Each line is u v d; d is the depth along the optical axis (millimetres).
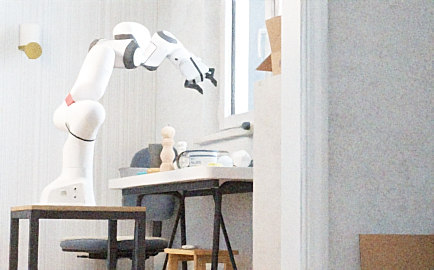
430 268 2417
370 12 2454
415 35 2510
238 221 4211
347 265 2354
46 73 4988
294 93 2367
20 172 4881
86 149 3395
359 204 2386
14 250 3471
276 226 2575
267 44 4199
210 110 4663
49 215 3186
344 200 2368
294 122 2359
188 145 4789
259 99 2709
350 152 2389
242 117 4395
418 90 2498
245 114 4367
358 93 2415
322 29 2365
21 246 4848
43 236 4902
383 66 2457
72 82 5045
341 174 2371
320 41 2360
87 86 3444
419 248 2411
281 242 2389
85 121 3344
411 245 2400
